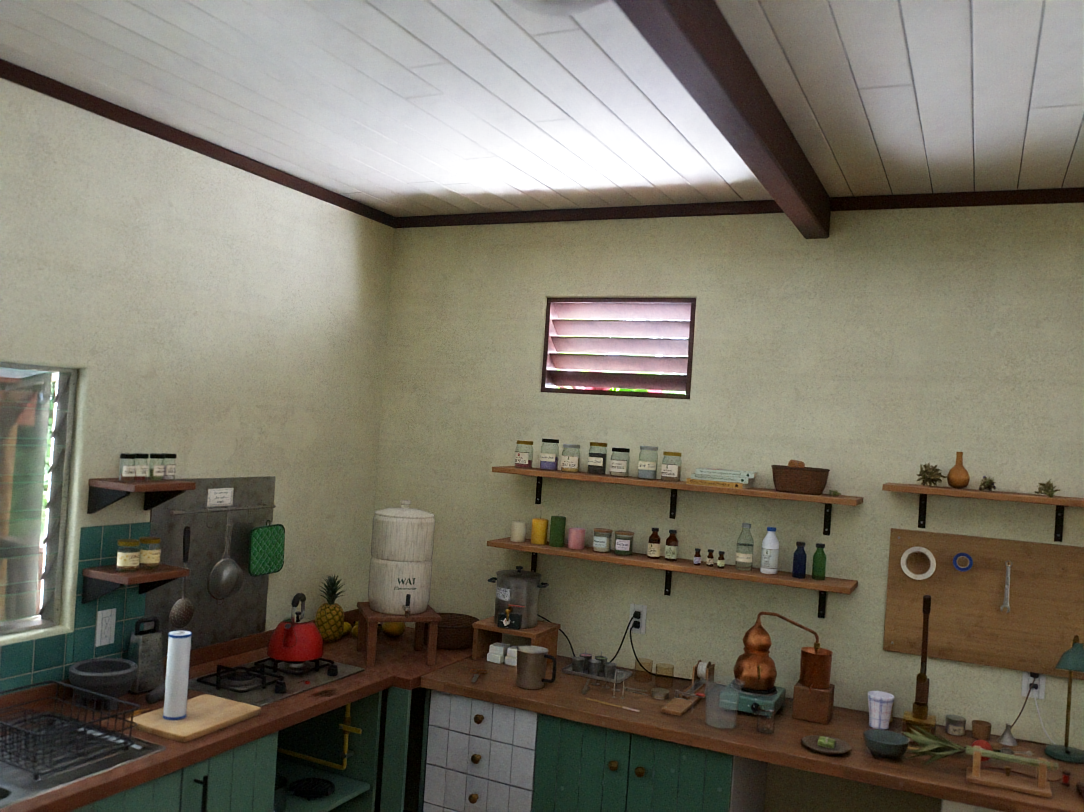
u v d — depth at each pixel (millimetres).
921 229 3222
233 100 2718
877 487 3247
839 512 3299
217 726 2603
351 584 4056
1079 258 3002
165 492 2973
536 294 3874
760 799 3284
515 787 3169
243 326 3383
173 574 2877
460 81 2450
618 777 3007
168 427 3092
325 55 2328
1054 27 1894
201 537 3241
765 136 2353
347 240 3906
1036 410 3038
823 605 3301
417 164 3290
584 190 3499
